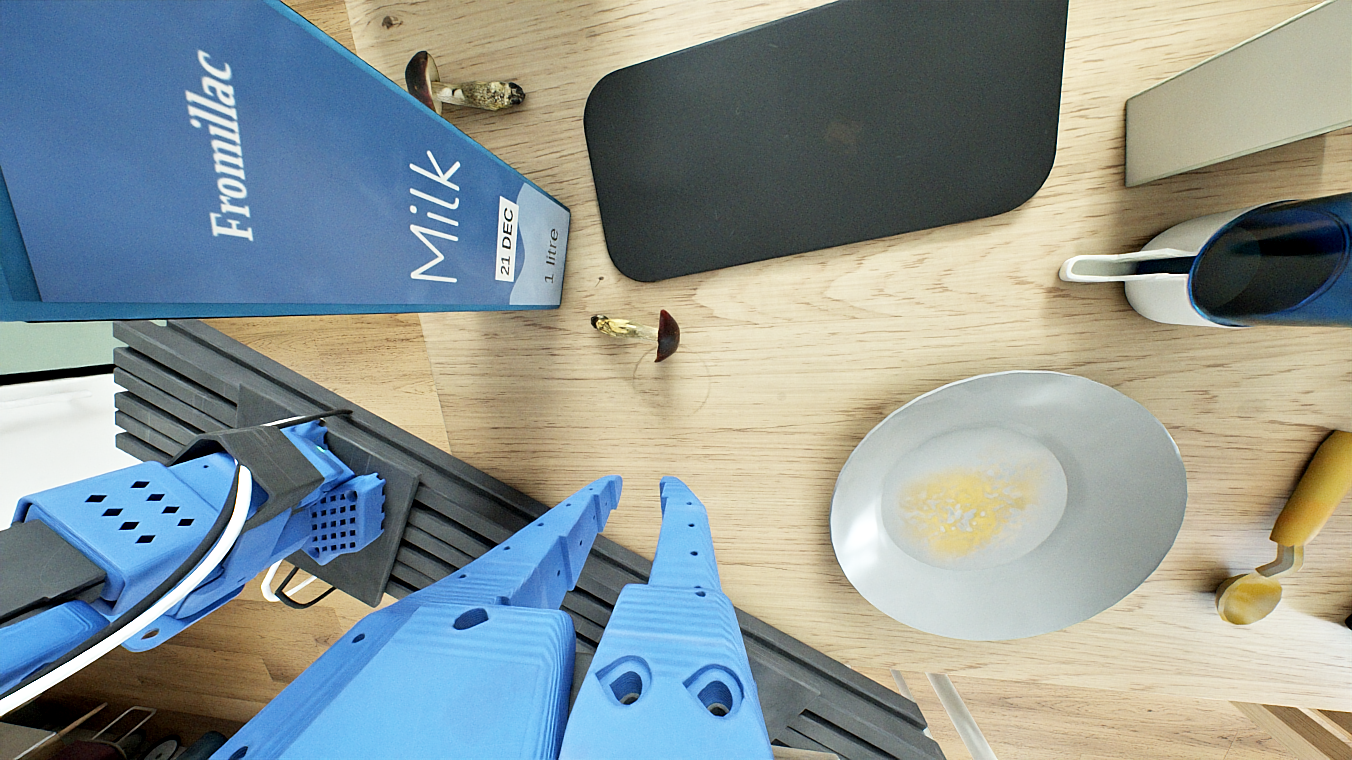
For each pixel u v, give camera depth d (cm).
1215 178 16.2
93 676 193.4
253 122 6.5
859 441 21.8
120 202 5.2
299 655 160.4
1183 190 16.5
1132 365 18.6
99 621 11.3
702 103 18.1
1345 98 10.9
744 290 20.5
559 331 22.9
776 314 20.6
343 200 8.3
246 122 6.4
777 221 19.0
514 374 24.2
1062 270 17.6
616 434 24.2
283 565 145.9
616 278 21.4
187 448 15.0
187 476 14.5
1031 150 16.6
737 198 19.0
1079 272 17.6
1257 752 103.4
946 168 17.3
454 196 11.6
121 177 5.2
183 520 13.5
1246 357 17.8
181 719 191.4
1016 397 18.4
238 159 6.4
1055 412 18.5
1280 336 17.4
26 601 10.5
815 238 18.9
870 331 20.1
